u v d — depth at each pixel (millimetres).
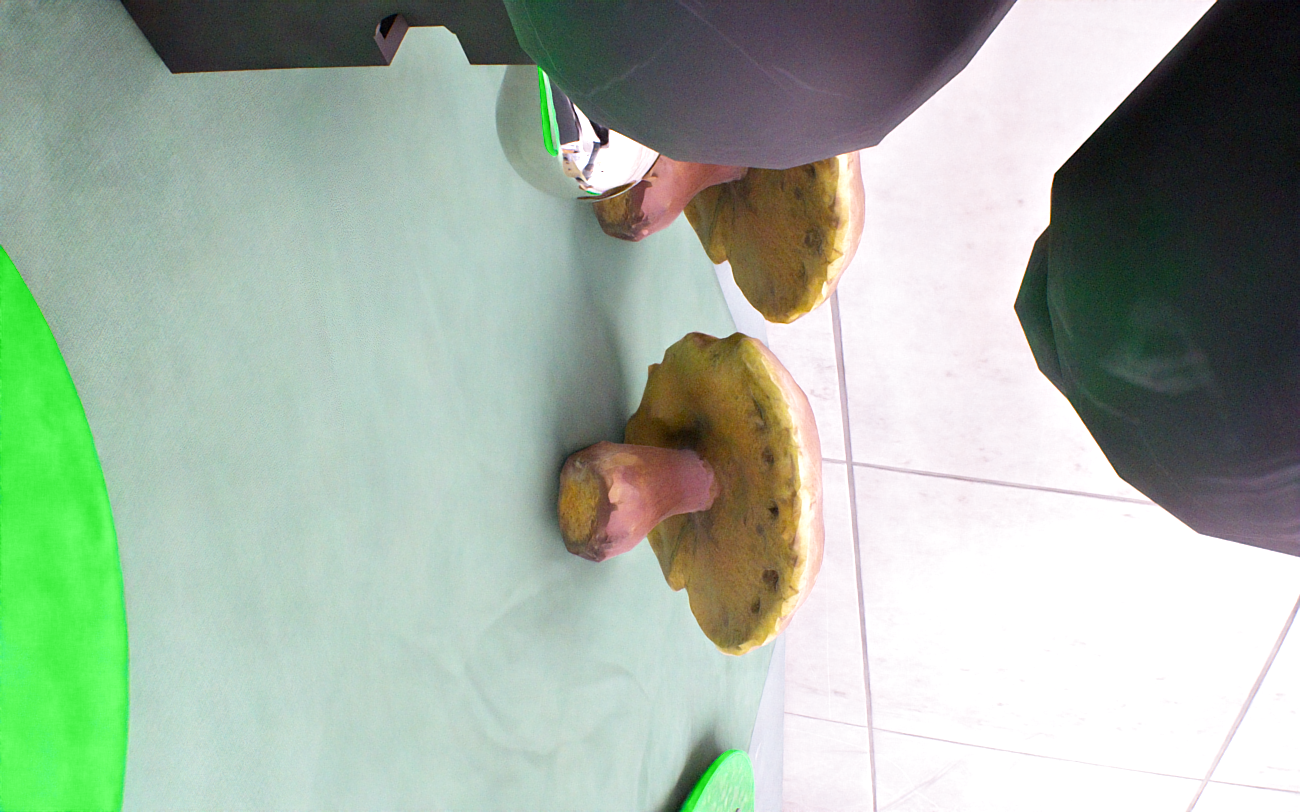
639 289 230
